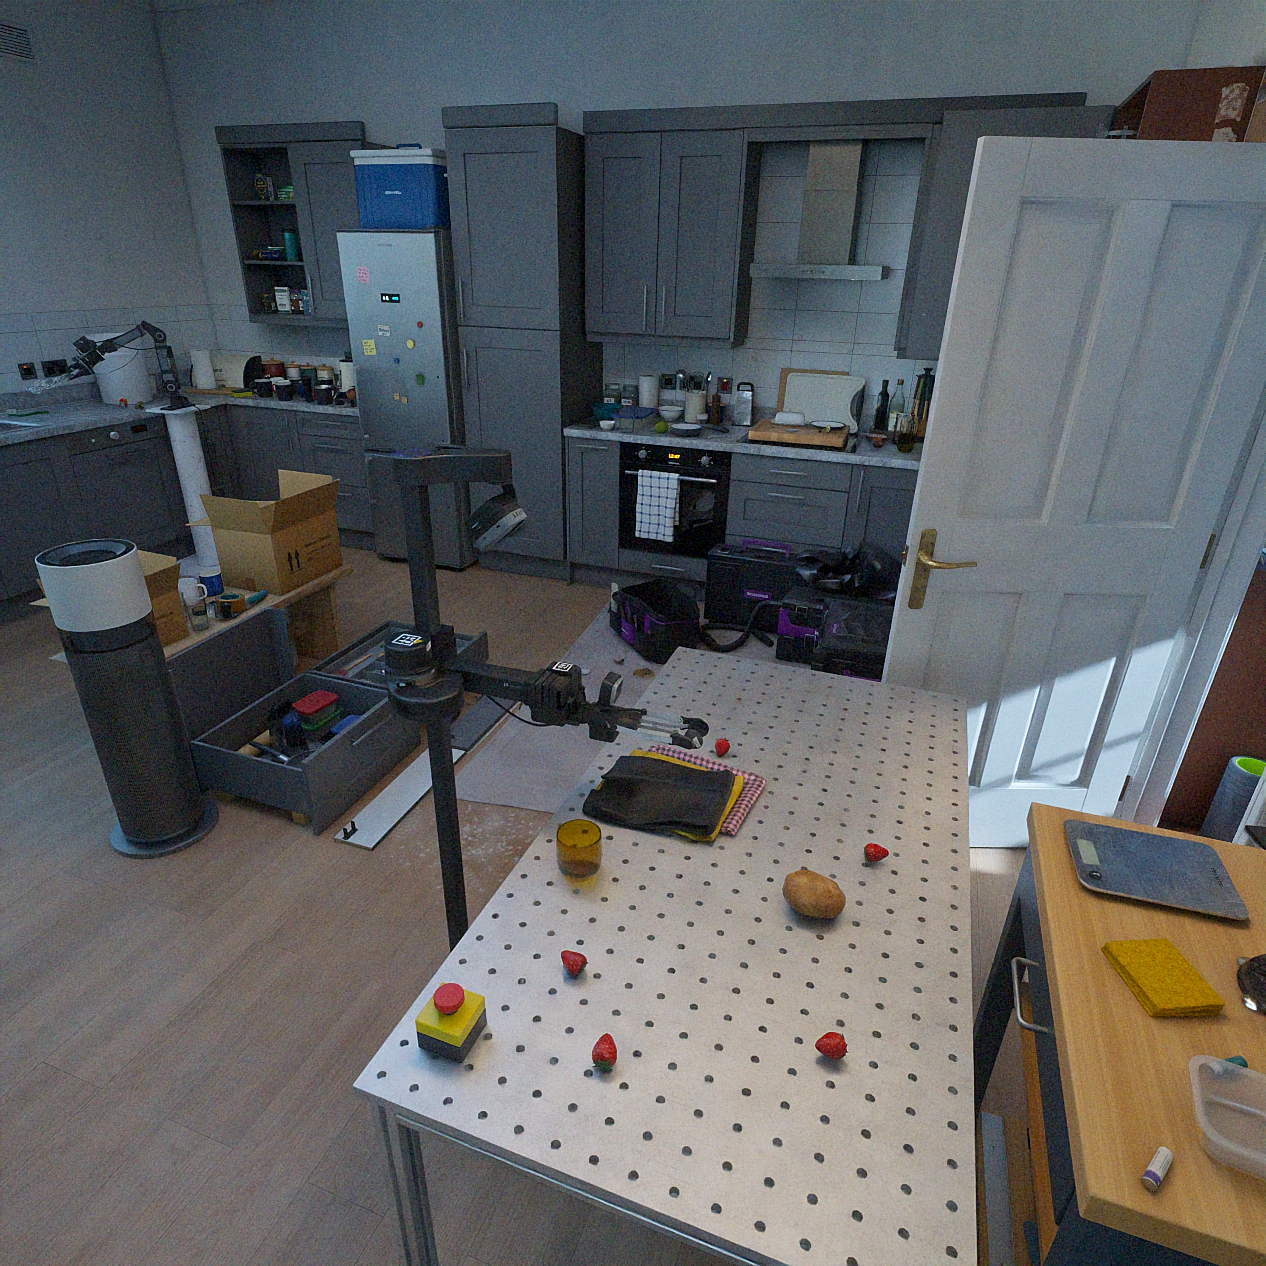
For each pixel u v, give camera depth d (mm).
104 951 2164
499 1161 991
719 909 1314
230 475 5110
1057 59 3429
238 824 2656
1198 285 1887
